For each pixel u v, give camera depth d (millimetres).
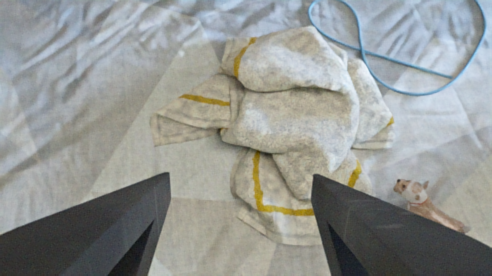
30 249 82
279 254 526
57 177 557
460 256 82
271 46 622
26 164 563
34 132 586
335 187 127
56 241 87
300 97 579
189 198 554
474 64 693
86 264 84
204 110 598
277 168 577
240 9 720
